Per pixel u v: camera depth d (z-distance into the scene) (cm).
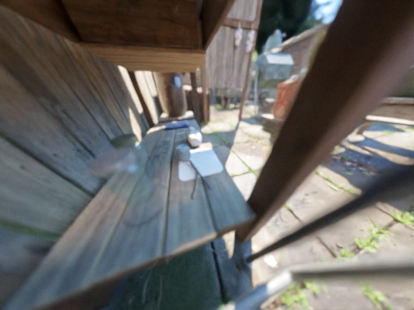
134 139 27.0
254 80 200.9
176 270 29.7
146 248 17.0
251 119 192.3
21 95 22.7
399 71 6.3
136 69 62.7
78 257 16.3
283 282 19.7
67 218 26.7
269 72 173.1
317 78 8.5
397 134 107.5
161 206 23.3
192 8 34.6
